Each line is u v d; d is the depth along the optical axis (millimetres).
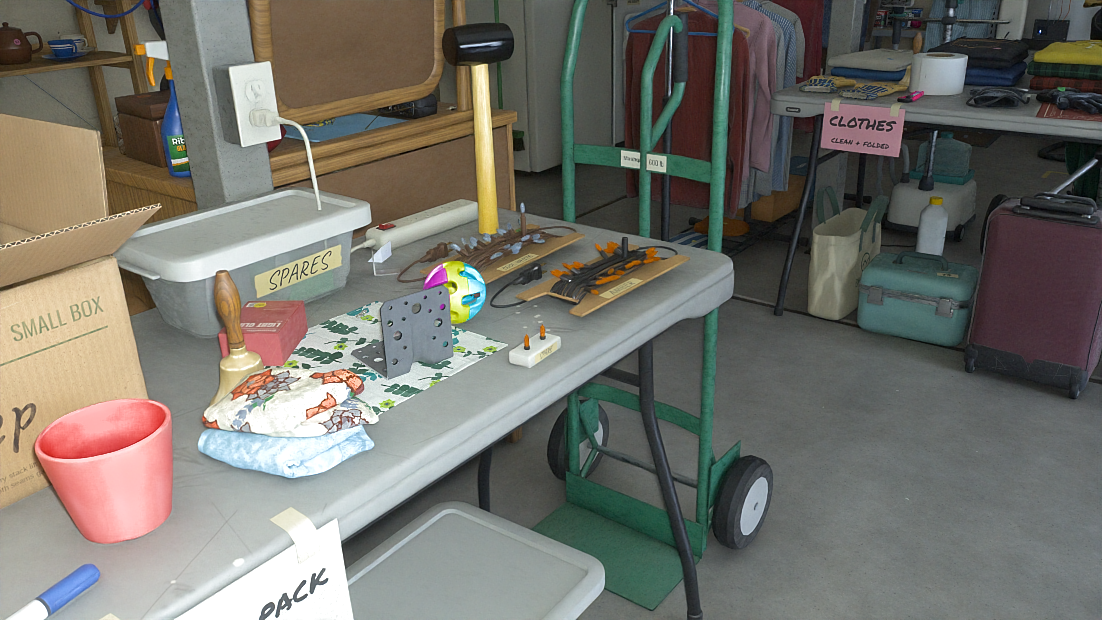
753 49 3115
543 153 4768
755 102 3256
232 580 753
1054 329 2432
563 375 1088
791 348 2812
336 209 1308
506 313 1238
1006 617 1708
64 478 745
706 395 1745
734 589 1800
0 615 707
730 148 3046
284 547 791
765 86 3130
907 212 3731
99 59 3218
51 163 907
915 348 2788
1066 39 5445
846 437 2318
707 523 1868
